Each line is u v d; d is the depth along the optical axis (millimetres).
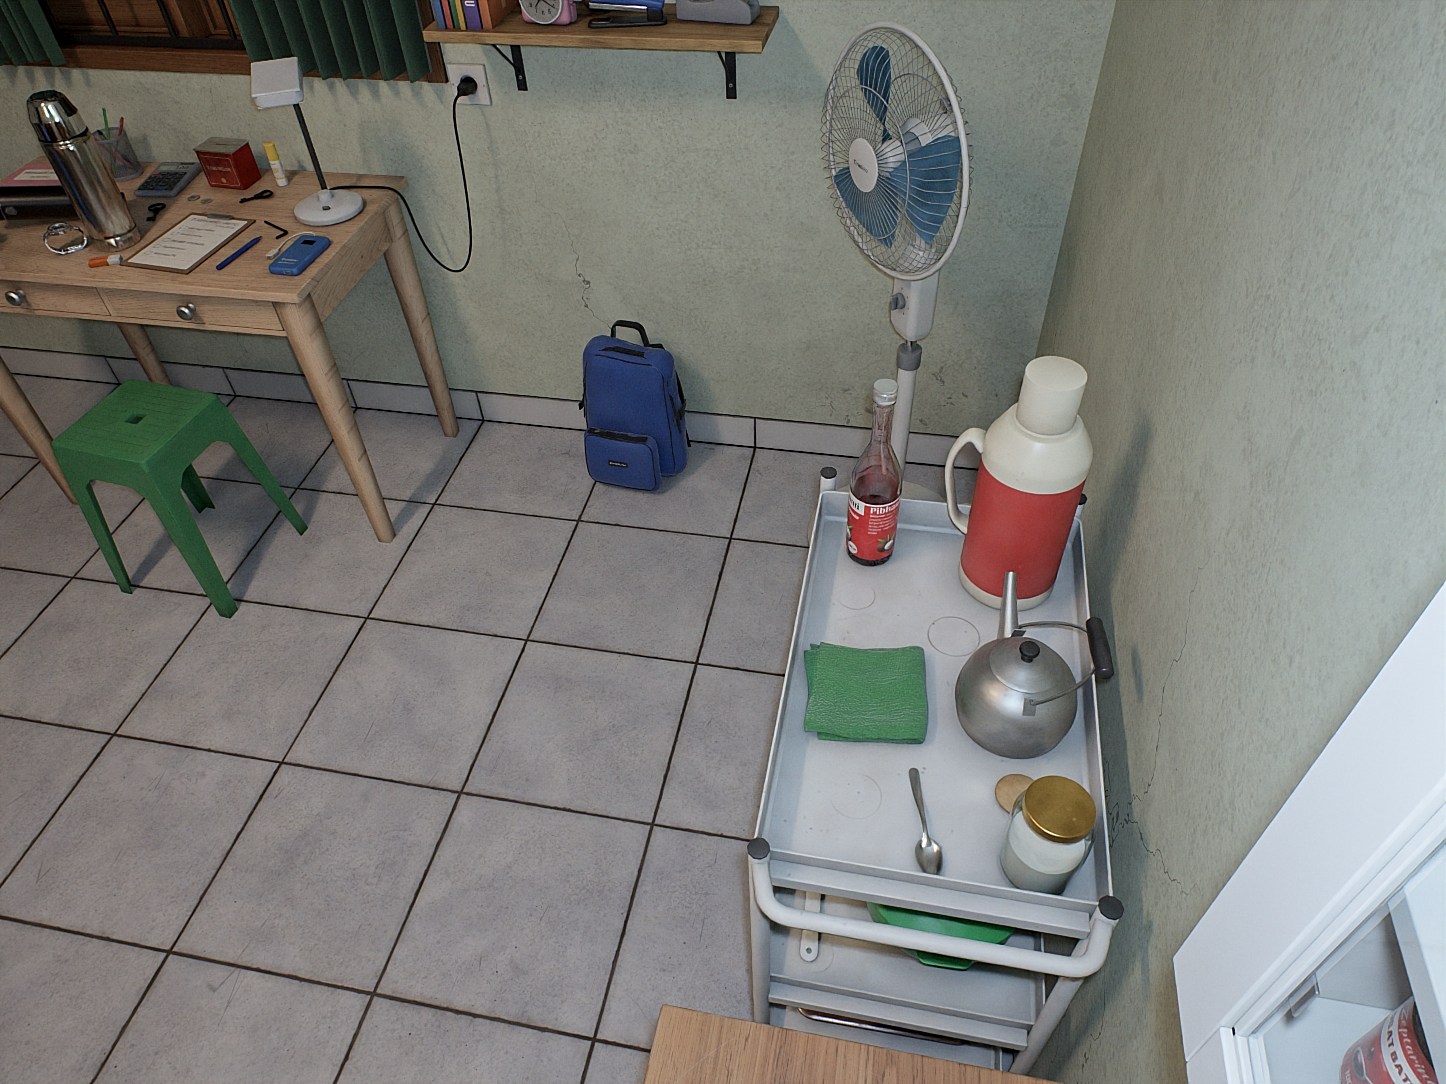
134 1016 1685
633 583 2357
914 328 1949
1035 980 1260
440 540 2487
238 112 2288
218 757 2051
